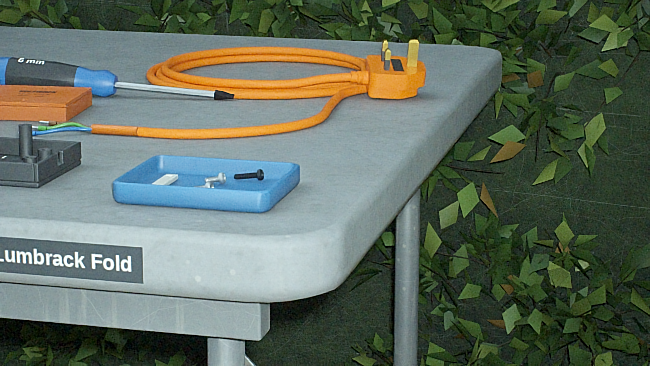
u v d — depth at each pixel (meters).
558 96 1.845
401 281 1.558
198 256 0.888
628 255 1.845
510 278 1.870
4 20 1.908
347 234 0.911
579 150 1.770
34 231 0.910
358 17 1.806
